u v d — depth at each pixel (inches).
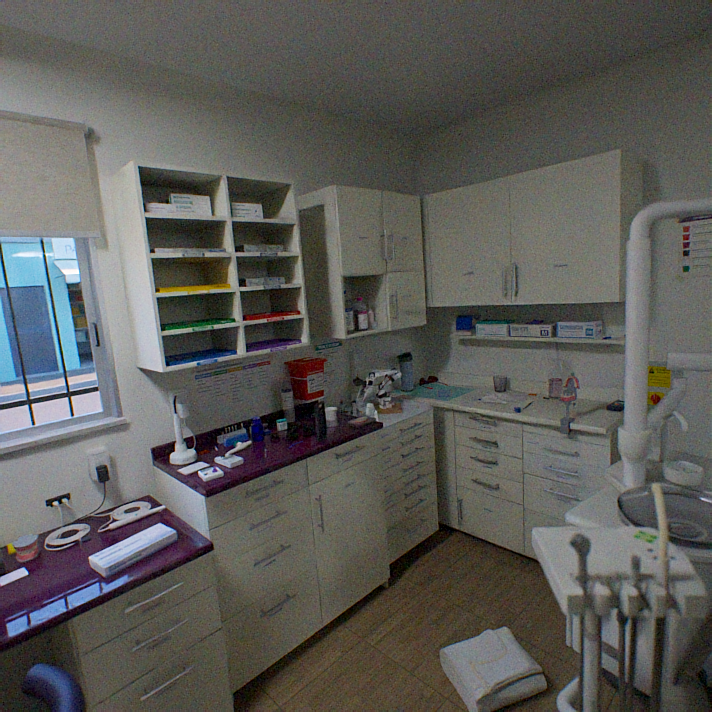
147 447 76.25
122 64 68.87
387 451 91.52
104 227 69.75
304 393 92.04
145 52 66.97
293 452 74.16
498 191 91.82
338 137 101.16
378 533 88.96
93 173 68.26
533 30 69.16
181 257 67.55
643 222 49.61
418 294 105.39
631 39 74.08
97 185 68.73
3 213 59.69
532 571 94.42
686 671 48.43
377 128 107.05
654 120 81.66
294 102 89.18
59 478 67.55
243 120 84.87
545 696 66.26
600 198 78.81
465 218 98.11
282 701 68.81
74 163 64.94
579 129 90.66
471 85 87.57
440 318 122.27
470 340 116.71
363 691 69.48
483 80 85.71
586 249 81.77
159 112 74.34
